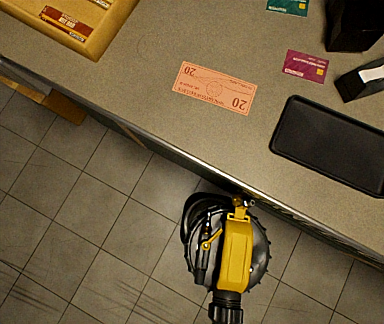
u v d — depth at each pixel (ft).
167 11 1.502
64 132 4.495
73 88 1.419
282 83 1.417
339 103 1.395
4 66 2.574
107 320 3.951
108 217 4.230
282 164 1.337
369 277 4.040
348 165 1.320
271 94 1.406
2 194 4.307
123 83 1.423
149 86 1.419
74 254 4.128
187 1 1.513
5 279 4.066
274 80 1.421
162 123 1.380
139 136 2.978
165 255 4.118
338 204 1.298
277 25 1.481
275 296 3.999
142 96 1.409
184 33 1.476
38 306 3.993
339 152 1.333
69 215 4.239
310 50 1.452
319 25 1.480
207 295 4.007
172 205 4.259
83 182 4.336
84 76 1.432
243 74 1.428
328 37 1.427
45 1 1.488
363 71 1.195
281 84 1.416
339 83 1.368
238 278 1.816
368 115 1.381
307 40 1.463
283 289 4.016
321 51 1.450
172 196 4.285
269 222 4.201
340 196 1.305
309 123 1.362
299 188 1.314
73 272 4.079
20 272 4.084
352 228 1.277
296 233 4.167
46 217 4.235
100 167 4.380
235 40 1.466
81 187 4.321
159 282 4.046
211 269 2.169
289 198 1.305
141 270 4.079
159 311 3.970
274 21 1.486
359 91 1.241
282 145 1.341
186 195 4.287
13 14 1.438
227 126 1.375
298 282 4.033
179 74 1.429
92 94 1.412
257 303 3.982
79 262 4.106
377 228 1.276
